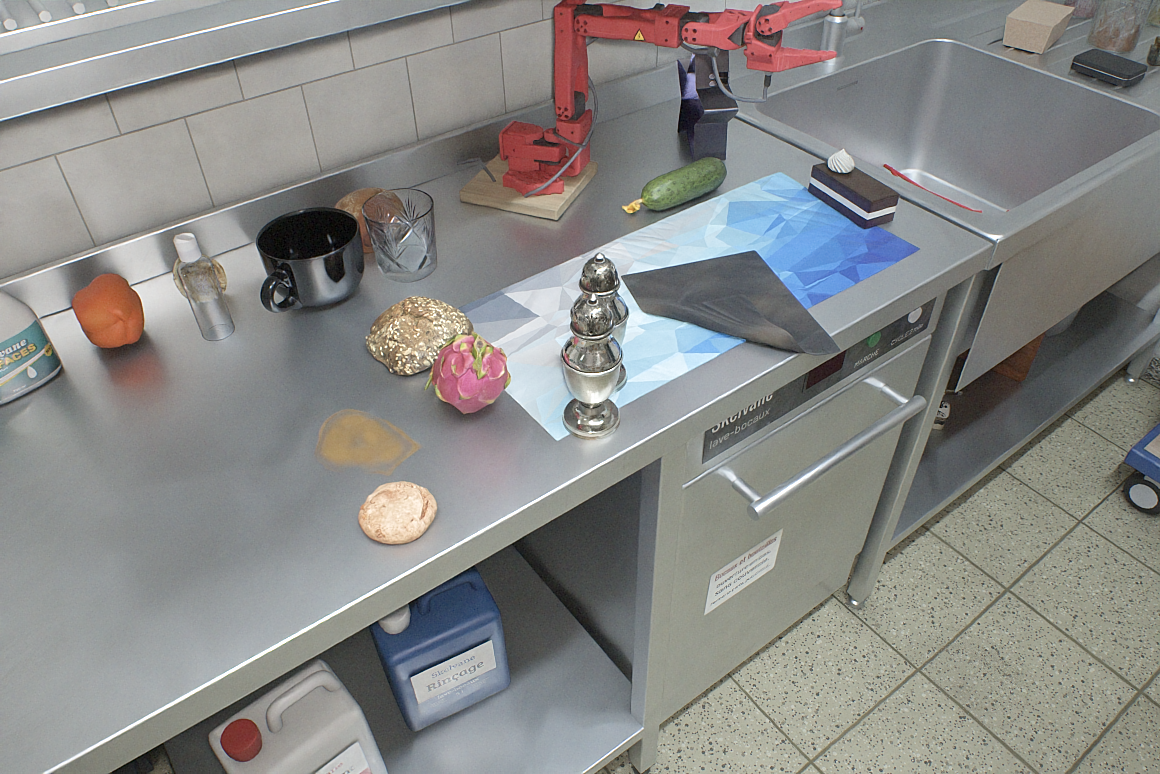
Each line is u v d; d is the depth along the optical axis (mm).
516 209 1170
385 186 1206
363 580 724
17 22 709
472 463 824
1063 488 1970
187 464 827
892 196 1115
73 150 951
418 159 1215
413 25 1120
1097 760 1488
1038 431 1852
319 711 1136
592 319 758
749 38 954
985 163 1711
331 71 1086
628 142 1333
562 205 1161
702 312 991
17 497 797
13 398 897
